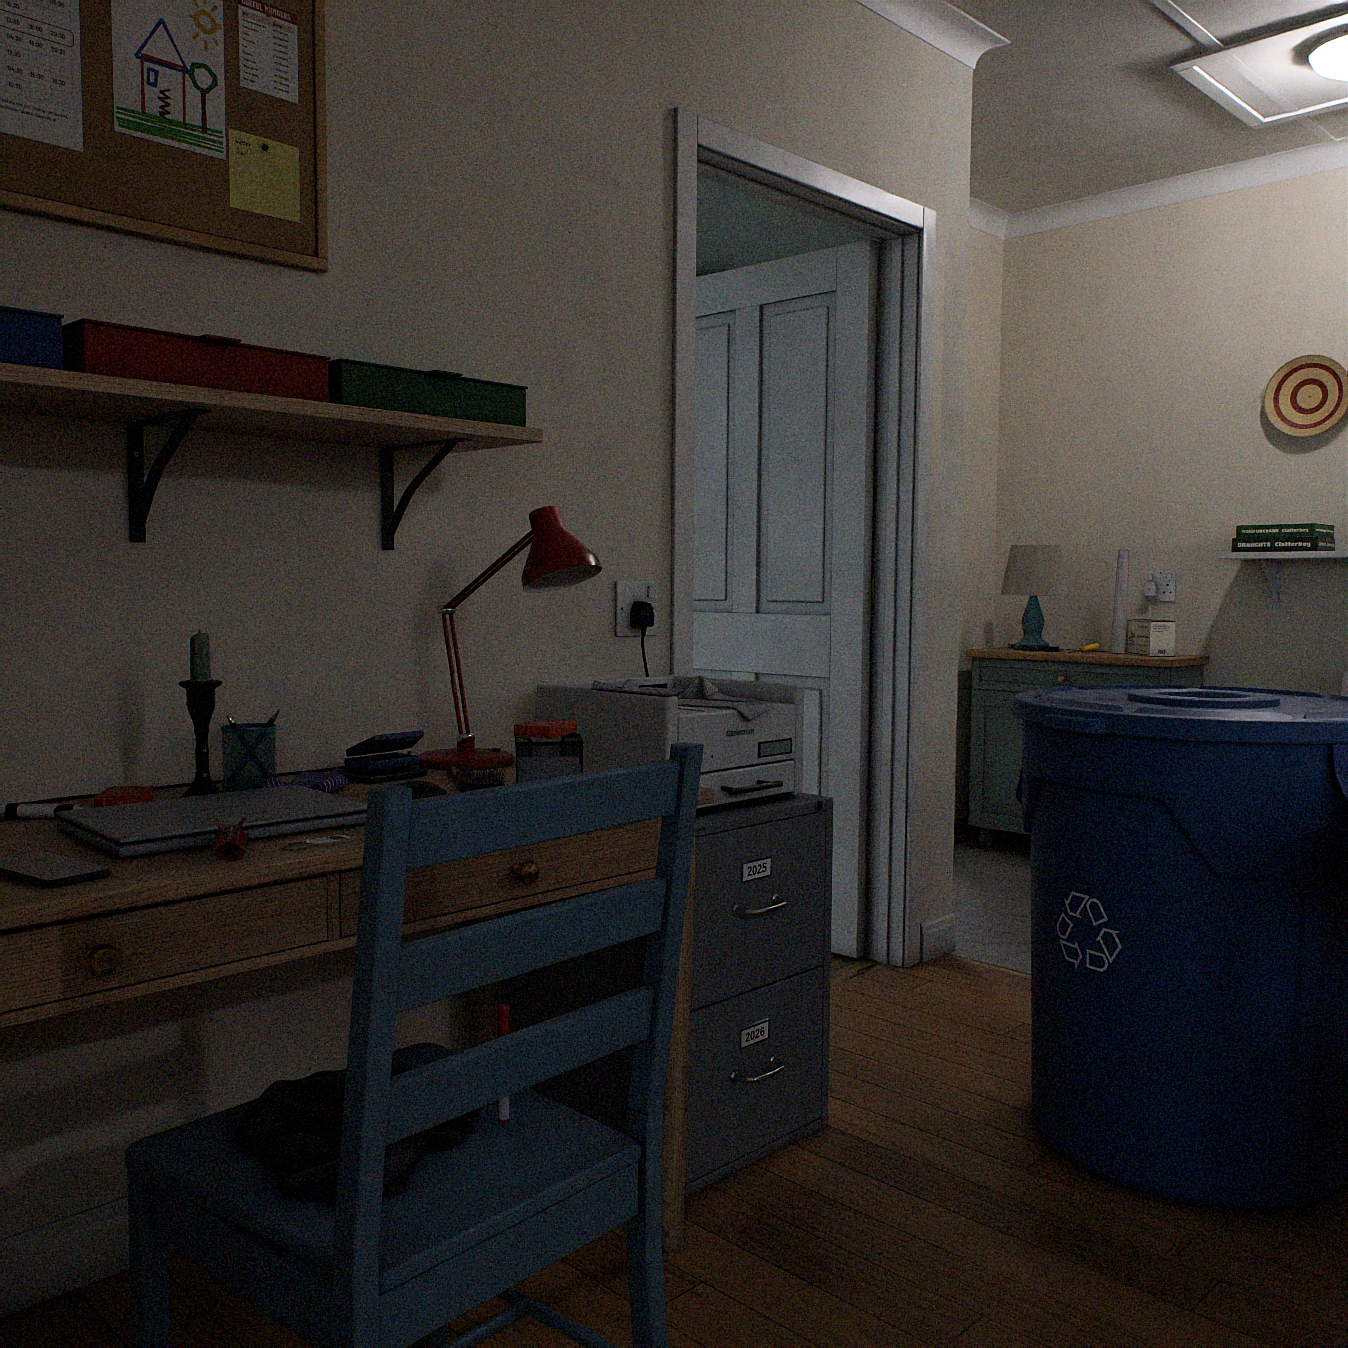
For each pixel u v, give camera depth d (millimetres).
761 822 2225
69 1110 1840
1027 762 2343
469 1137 1369
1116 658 4488
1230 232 4471
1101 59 3533
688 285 2657
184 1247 1280
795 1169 2242
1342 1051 2116
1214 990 2070
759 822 2221
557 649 2470
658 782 1275
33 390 1525
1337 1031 2102
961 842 5125
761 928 2242
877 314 3381
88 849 1459
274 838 1529
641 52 2540
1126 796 2115
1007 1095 2575
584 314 2470
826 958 2390
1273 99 3800
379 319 2138
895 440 3355
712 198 3978
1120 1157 2175
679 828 1308
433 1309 1149
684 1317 1786
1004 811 4873
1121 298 4769
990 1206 2113
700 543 3821
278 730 2047
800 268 3503
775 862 2260
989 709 4898
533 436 2028
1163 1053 2113
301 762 2080
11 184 1696
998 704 4860
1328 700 2367
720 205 3955
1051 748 2235
